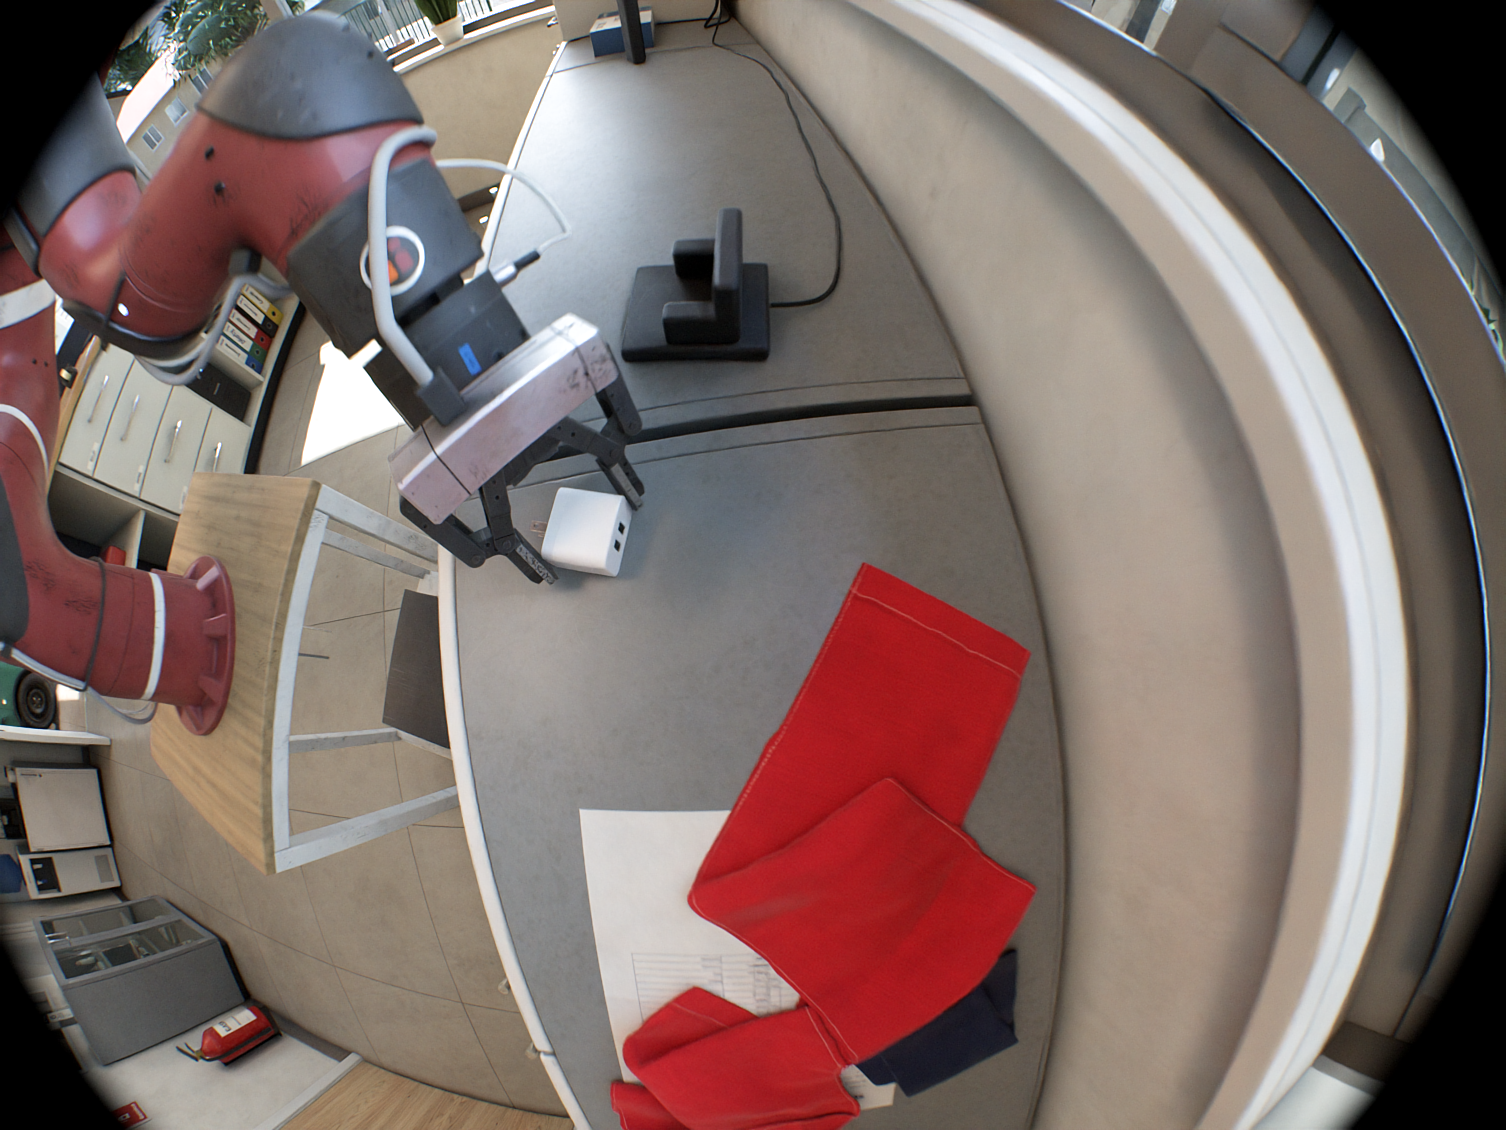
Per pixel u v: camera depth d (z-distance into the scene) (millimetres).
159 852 838
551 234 362
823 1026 211
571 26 504
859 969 233
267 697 290
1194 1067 70
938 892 242
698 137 398
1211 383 120
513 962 241
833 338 327
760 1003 233
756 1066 208
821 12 278
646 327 313
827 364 321
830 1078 199
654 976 238
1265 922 77
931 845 243
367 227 90
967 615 281
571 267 350
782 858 237
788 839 256
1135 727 199
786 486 302
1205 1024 82
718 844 256
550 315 338
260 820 260
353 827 403
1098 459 211
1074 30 112
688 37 516
